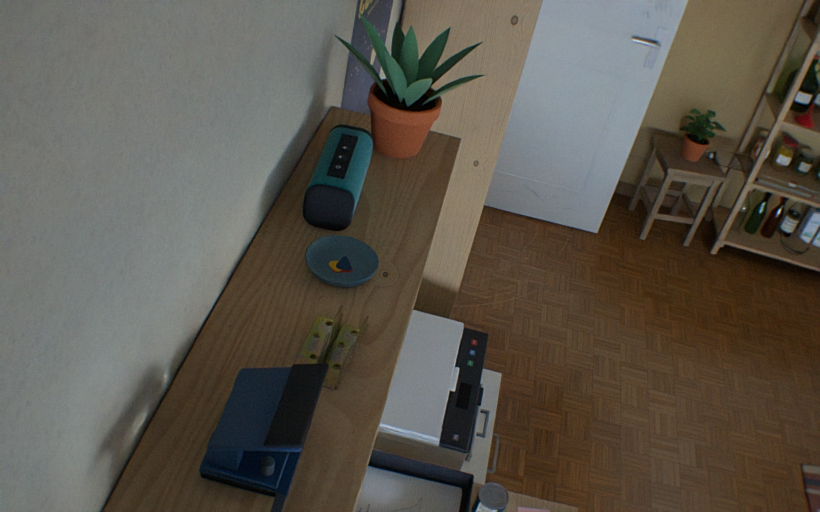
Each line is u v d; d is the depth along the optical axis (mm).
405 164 1208
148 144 598
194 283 818
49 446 550
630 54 3390
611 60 3423
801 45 3637
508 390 3094
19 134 411
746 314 3726
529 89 3578
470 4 1782
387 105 1152
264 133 936
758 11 3588
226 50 716
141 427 758
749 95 3855
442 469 1796
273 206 1074
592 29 3351
